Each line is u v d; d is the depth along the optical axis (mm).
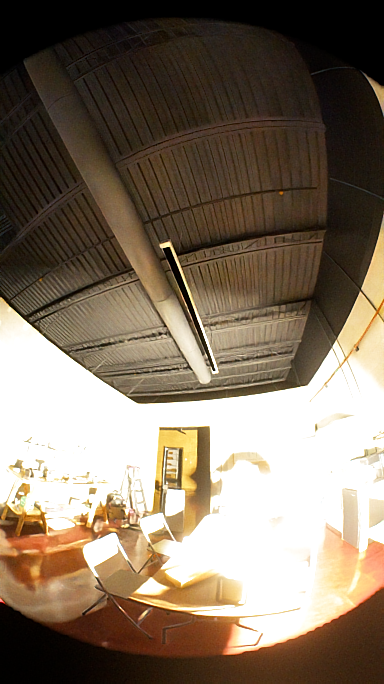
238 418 4285
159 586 382
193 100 976
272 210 2032
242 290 3232
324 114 734
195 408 4831
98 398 3879
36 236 2264
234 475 3439
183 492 2851
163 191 1952
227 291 3270
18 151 1108
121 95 878
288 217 2069
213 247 2559
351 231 1499
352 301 1892
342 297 2126
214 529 1202
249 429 4020
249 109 993
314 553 575
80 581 560
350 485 1183
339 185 1325
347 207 1384
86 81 589
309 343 3729
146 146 1204
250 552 696
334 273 2194
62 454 2534
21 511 1153
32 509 1358
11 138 877
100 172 1074
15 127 748
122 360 5411
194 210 2157
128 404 4984
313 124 769
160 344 4677
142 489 3681
